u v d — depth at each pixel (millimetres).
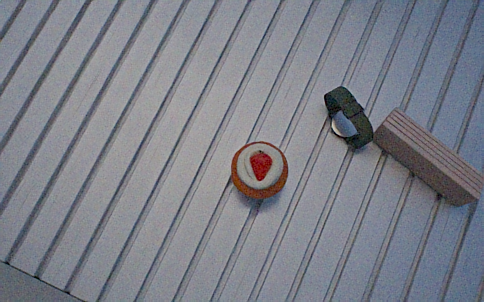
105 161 647
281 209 633
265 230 626
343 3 708
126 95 670
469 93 675
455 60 700
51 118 666
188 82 676
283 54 687
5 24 697
